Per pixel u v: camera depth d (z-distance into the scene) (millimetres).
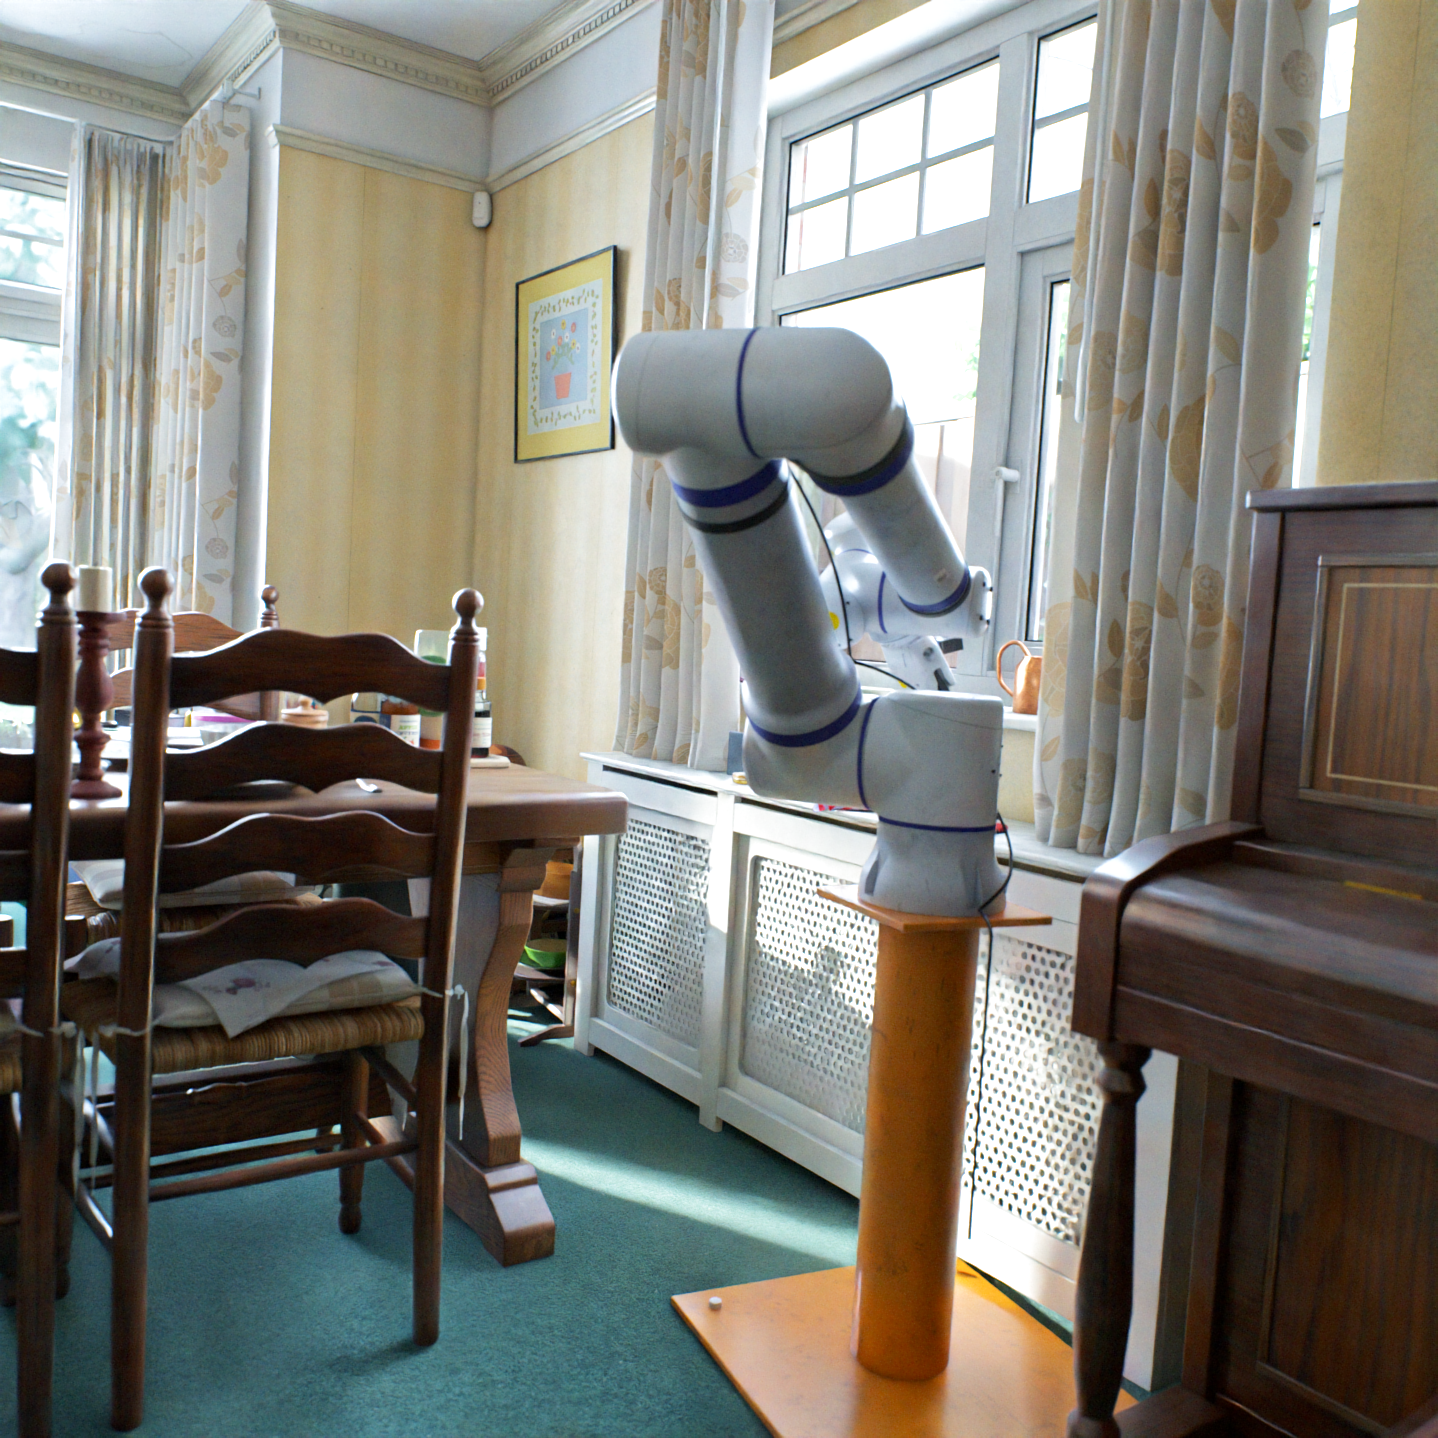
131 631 2557
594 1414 1693
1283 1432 1547
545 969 3191
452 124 4021
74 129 4214
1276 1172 1554
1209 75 1844
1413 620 1414
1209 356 1835
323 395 3870
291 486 3840
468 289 4098
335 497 3917
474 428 4150
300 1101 2119
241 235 3866
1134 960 1390
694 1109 2779
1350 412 1852
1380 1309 1456
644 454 1436
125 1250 1592
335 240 3849
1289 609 1531
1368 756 1453
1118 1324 1446
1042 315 2514
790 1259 2141
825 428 1317
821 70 2873
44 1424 1557
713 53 2831
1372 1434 1464
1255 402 1791
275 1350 1795
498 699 4023
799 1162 2439
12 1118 1836
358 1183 2131
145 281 4238
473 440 4152
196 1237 2099
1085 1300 1456
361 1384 1728
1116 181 1956
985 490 2592
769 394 1320
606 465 3509
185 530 3945
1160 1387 1829
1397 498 1412
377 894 2780
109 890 2214
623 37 3453
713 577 1561
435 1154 1818
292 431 3828
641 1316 1938
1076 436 2043
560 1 3531
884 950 1789
